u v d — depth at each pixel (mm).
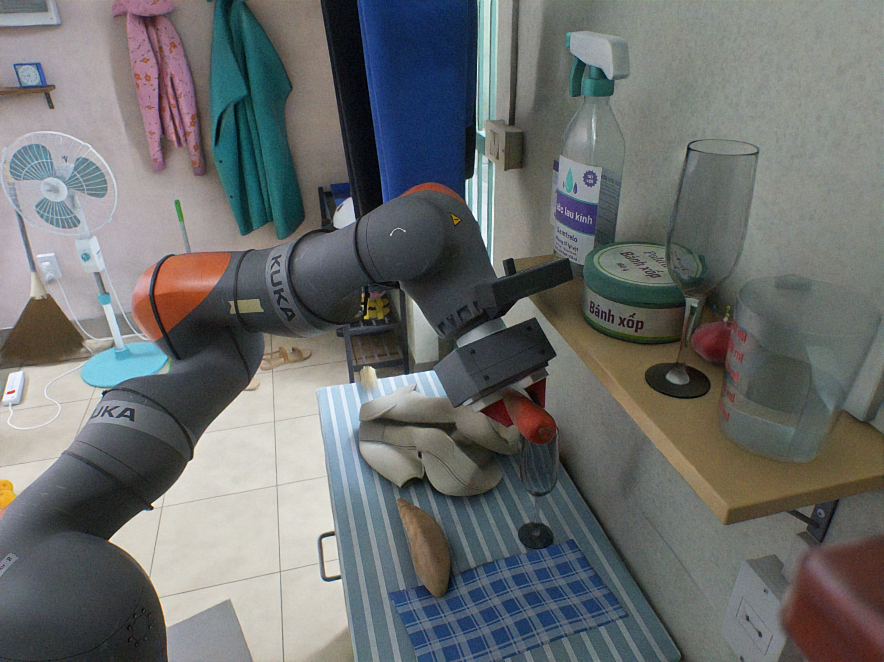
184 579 1959
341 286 769
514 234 1310
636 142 811
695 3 664
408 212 717
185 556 2037
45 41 2646
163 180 3023
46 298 2987
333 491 1131
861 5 481
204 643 1058
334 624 1812
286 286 813
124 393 803
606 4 835
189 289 845
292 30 2859
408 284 760
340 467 1185
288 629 1801
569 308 716
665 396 564
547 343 785
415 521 1002
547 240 1144
